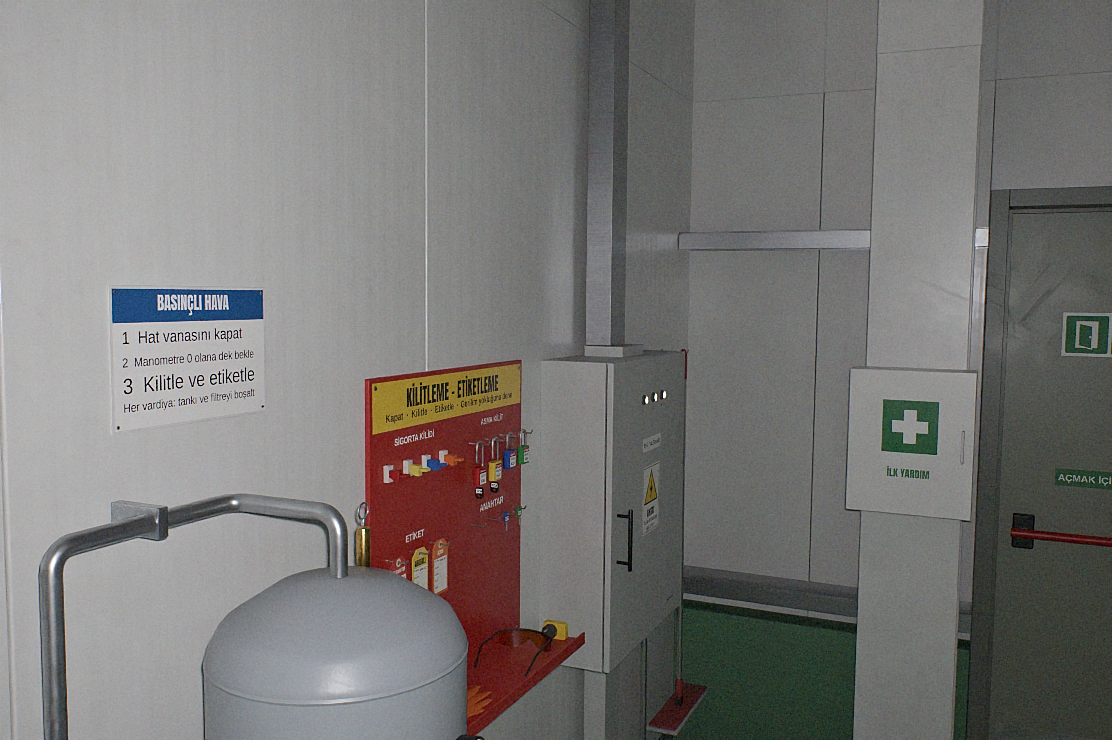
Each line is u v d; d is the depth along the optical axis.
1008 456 3.404
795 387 3.676
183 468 1.455
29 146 1.203
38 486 1.234
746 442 3.769
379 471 1.901
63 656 1.178
